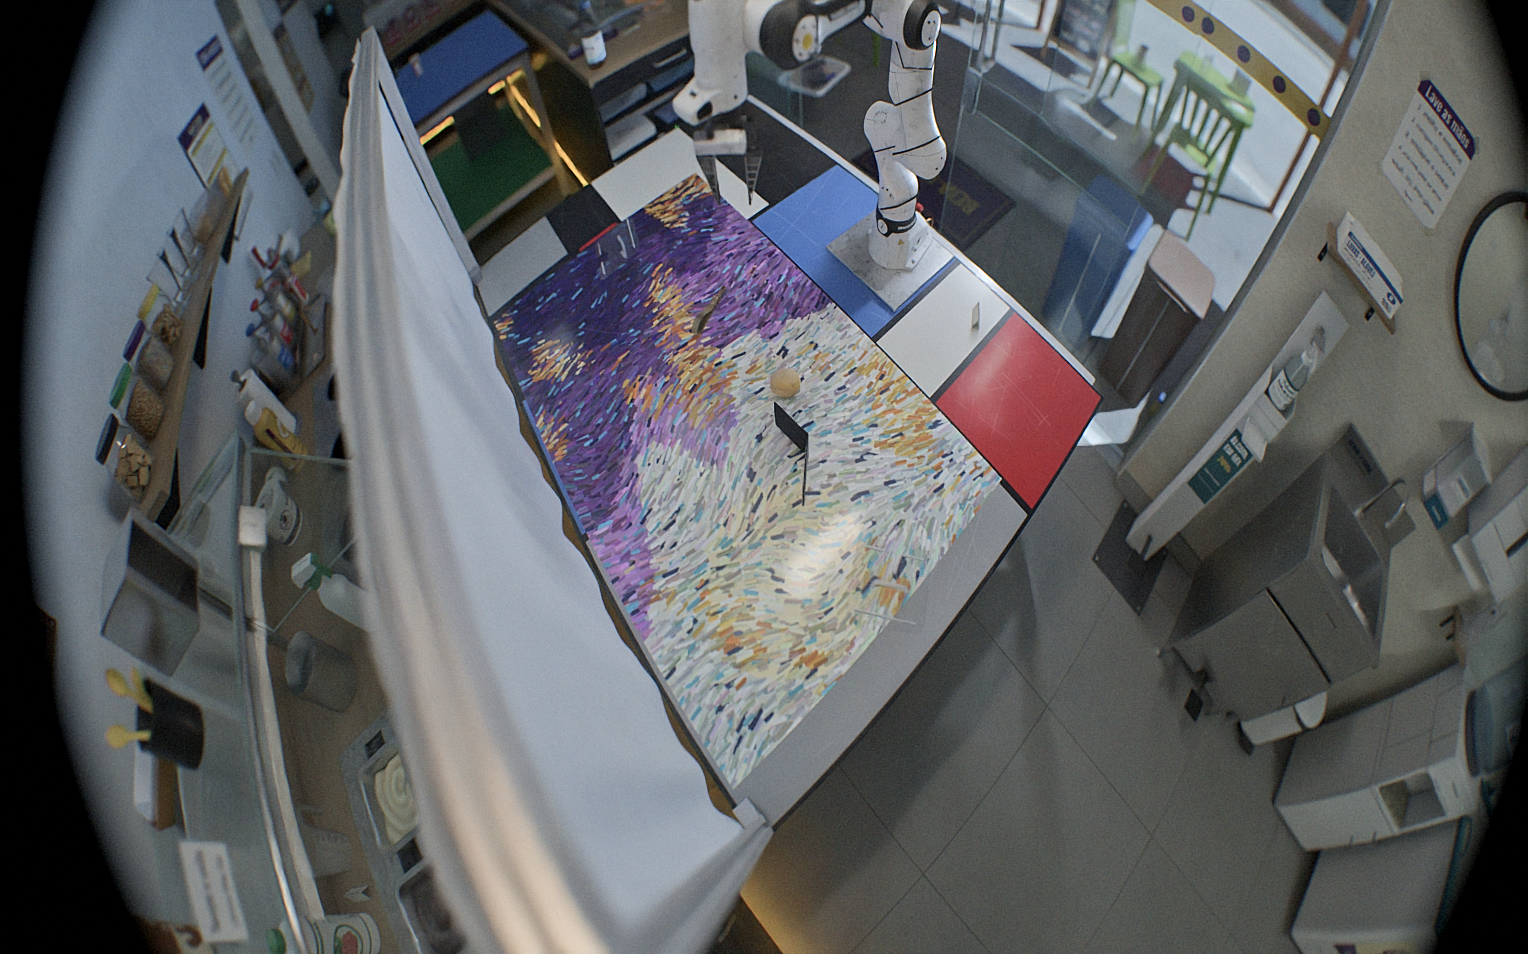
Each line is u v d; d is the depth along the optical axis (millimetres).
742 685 979
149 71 489
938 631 1013
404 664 203
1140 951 1051
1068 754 1442
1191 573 1667
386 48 2773
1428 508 577
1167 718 1438
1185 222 2724
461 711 195
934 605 1040
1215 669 1247
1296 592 890
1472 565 435
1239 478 1322
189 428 659
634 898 307
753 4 689
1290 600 915
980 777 1445
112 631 178
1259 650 1049
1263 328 1062
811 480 1185
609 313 1450
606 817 391
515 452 951
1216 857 1140
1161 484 1671
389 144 884
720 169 1752
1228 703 1286
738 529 1136
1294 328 962
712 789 1472
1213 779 1287
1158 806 1293
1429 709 540
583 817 347
